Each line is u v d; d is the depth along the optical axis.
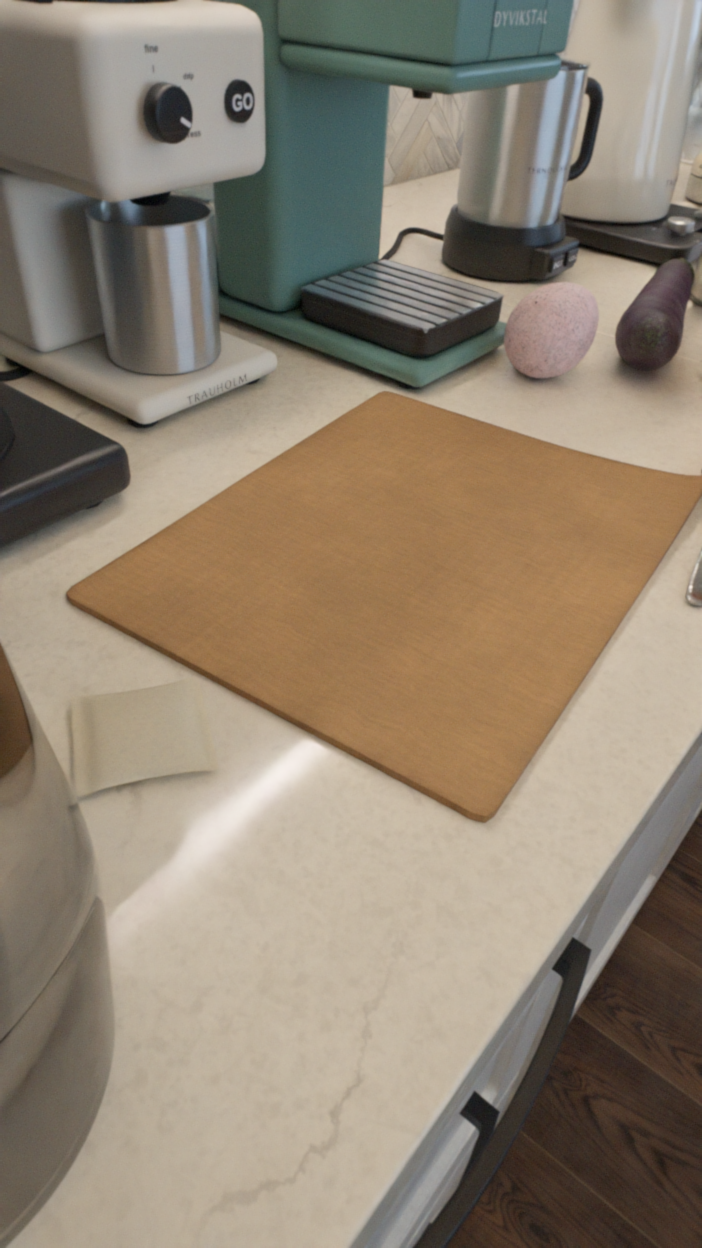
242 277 0.601
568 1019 0.358
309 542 0.411
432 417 0.524
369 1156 0.211
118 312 0.488
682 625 0.381
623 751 0.320
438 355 0.561
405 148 1.000
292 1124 0.215
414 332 0.540
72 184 0.424
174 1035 0.231
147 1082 0.222
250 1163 0.208
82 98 0.388
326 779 0.303
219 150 0.448
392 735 0.315
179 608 0.368
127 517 0.429
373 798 0.297
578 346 0.555
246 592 0.379
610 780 0.309
